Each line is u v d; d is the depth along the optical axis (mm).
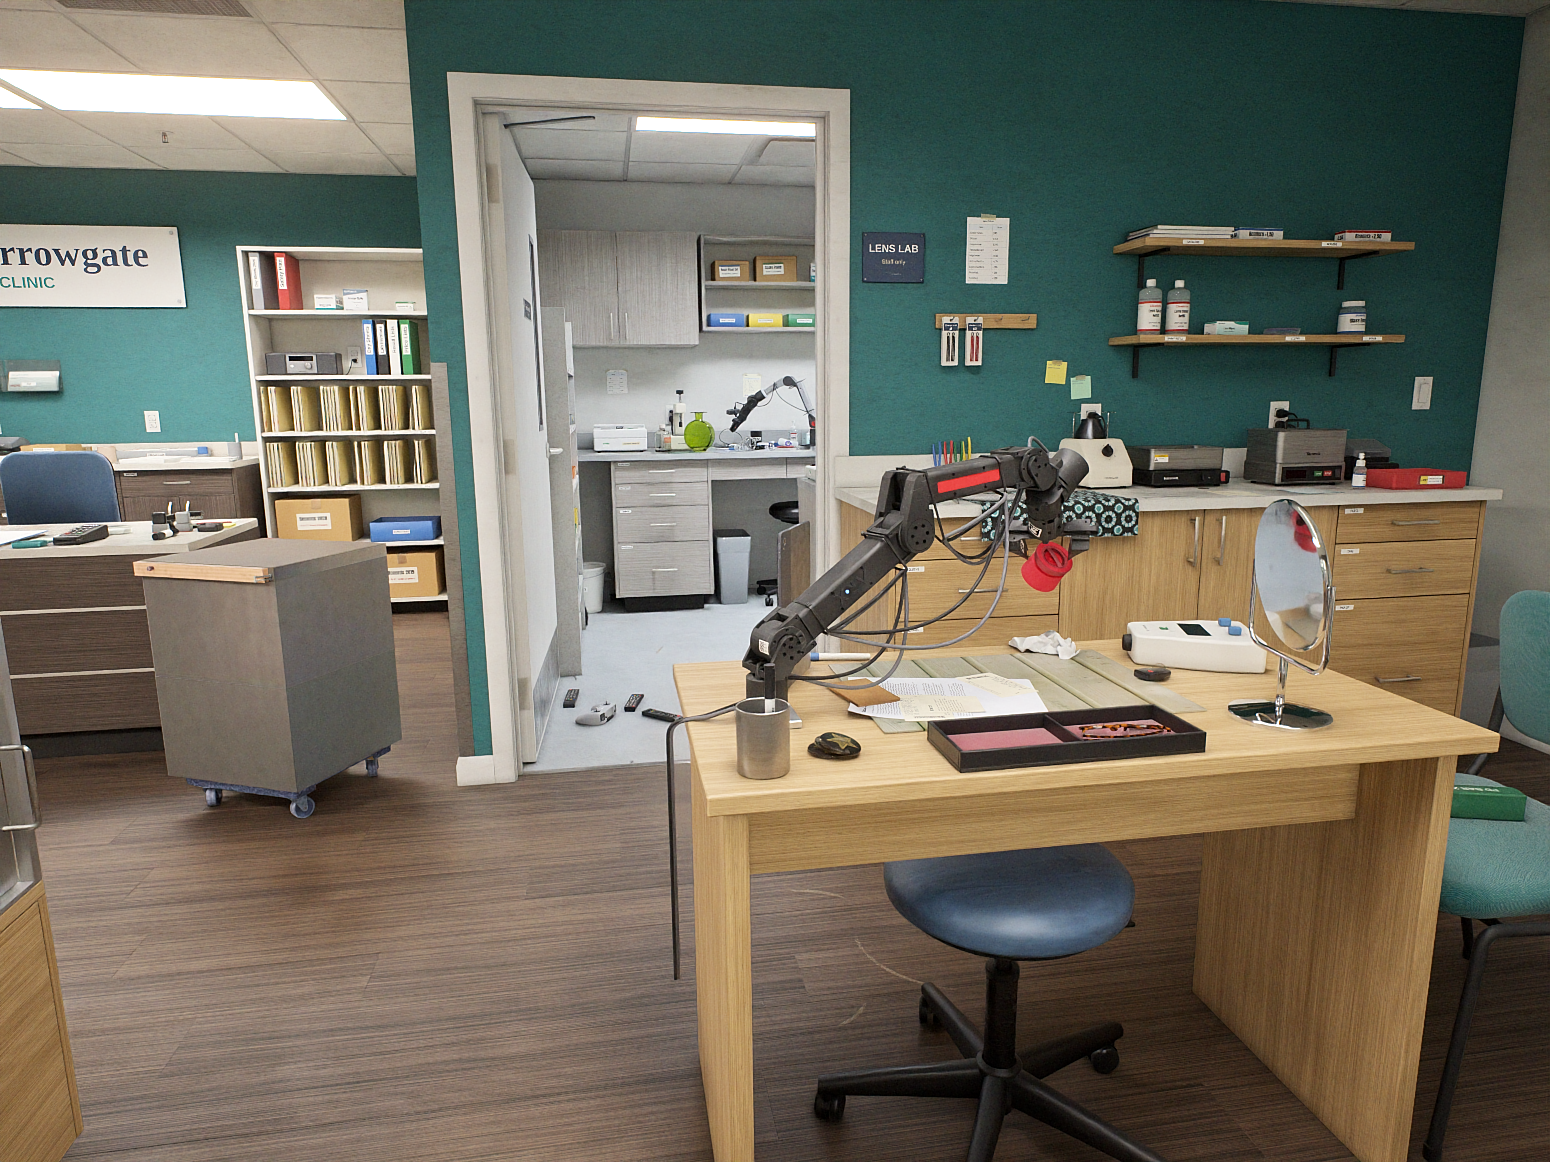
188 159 5080
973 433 3224
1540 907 1541
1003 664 1707
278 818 2901
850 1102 1717
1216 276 3270
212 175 5333
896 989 2041
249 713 2779
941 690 1560
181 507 5076
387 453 5433
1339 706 1475
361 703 3016
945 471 1489
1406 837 1454
